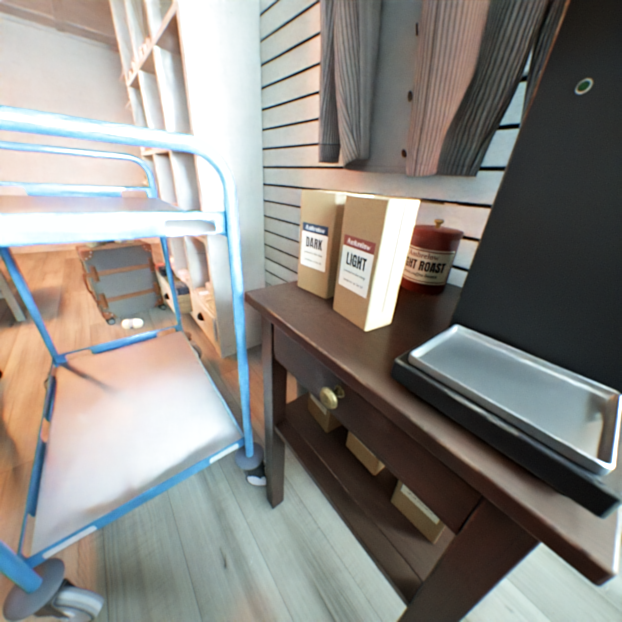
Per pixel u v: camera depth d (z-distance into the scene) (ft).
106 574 2.254
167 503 2.766
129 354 3.893
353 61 1.887
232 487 2.950
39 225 1.151
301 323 1.376
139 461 2.472
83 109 9.628
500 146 1.759
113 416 2.902
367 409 1.157
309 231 1.616
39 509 2.078
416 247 1.798
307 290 1.801
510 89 1.394
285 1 2.925
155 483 2.306
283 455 2.460
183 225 1.798
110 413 2.935
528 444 0.653
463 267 2.180
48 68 8.773
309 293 1.755
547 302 0.889
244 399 2.314
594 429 0.684
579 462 0.594
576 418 0.715
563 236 0.819
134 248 5.663
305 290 1.799
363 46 1.814
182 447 2.625
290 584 2.271
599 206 0.746
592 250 0.778
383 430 1.108
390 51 1.941
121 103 10.193
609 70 0.677
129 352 3.935
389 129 2.096
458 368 0.884
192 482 2.970
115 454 2.517
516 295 0.954
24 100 8.719
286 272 4.312
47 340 3.465
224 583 2.250
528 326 0.948
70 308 6.405
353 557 2.462
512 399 0.766
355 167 2.374
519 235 0.905
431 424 0.835
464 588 0.951
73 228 1.224
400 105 1.984
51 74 8.861
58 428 2.727
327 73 2.086
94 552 2.378
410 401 0.920
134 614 2.061
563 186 0.793
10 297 5.512
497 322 1.024
